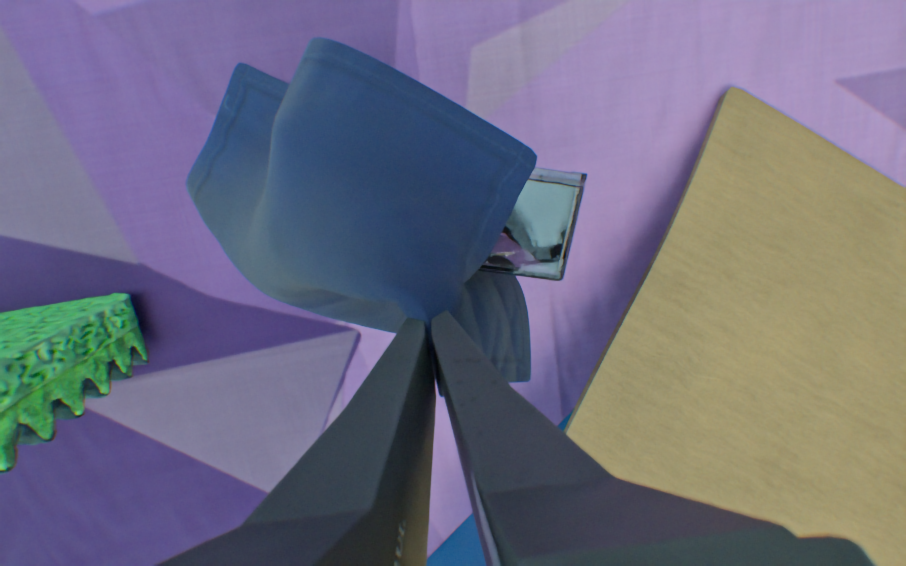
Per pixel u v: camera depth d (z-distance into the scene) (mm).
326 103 127
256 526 58
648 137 223
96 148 203
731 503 188
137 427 233
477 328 143
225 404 234
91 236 211
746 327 194
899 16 220
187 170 208
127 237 212
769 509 189
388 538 66
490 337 152
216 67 200
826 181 212
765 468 191
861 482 194
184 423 235
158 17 194
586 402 189
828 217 208
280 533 54
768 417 194
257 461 243
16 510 237
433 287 106
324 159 121
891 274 211
